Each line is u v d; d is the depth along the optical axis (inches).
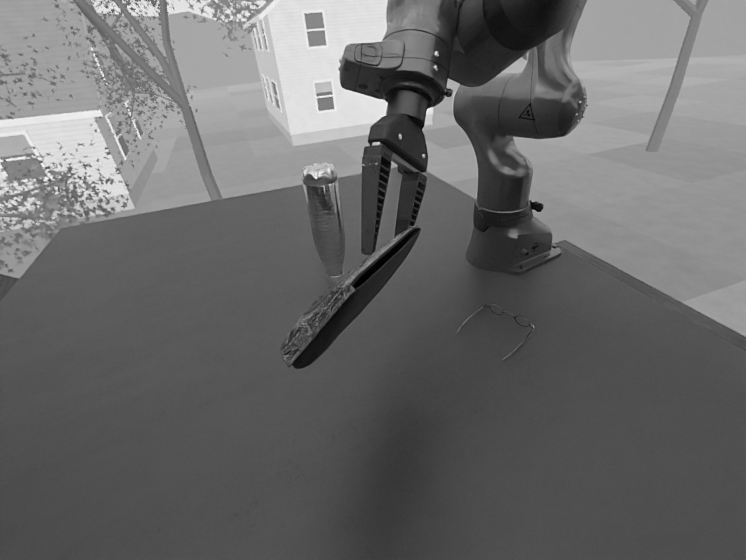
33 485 20.05
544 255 34.96
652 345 25.18
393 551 16.28
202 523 17.80
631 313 27.98
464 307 29.95
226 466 20.10
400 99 17.42
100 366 27.27
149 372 26.39
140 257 41.28
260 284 34.96
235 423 22.32
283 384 24.58
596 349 25.22
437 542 16.45
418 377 24.26
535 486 18.12
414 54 16.59
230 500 18.59
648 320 27.22
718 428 19.98
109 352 28.47
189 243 43.38
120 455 21.13
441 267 35.20
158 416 23.17
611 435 20.03
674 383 22.53
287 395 23.79
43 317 32.96
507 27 15.83
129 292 35.40
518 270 33.12
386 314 29.91
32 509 19.00
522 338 26.57
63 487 19.83
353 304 11.29
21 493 19.74
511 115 27.14
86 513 18.62
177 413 23.25
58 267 40.63
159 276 37.52
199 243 43.20
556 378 23.42
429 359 25.51
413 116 17.44
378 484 18.71
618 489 17.77
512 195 30.53
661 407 21.24
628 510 17.00
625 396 22.00
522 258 33.95
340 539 16.81
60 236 47.64
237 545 16.92
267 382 24.82
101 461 20.91
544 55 25.73
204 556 16.66
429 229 42.05
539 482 18.26
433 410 22.09
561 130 26.11
